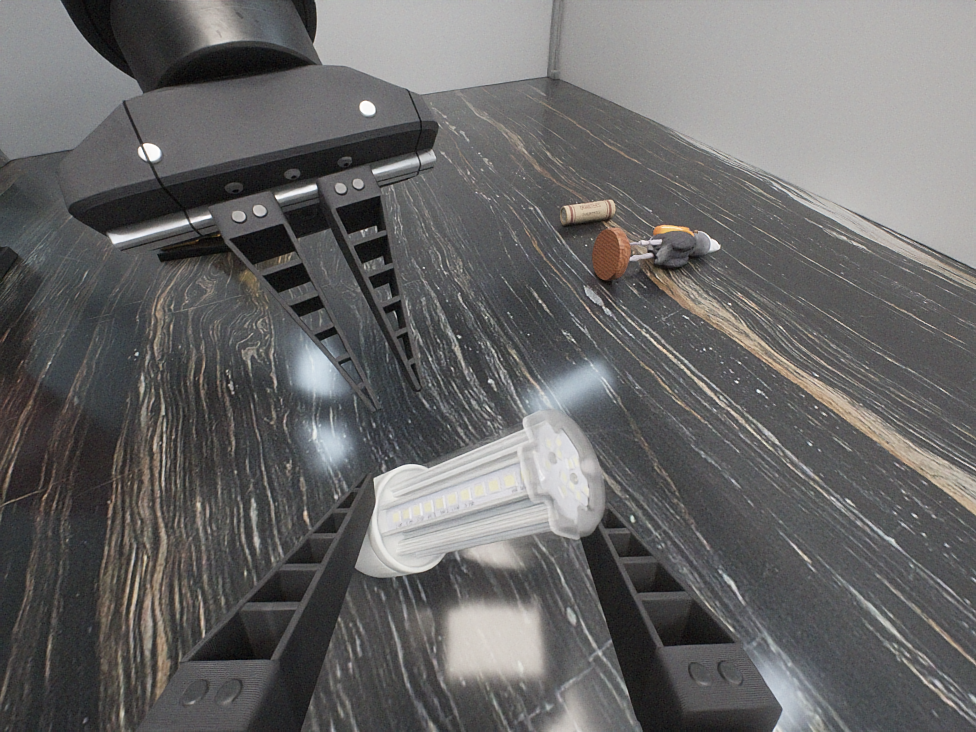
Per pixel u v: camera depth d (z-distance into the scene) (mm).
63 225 538
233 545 247
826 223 500
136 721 191
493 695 196
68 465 287
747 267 438
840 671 199
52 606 225
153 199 111
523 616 219
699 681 74
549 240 483
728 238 479
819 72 501
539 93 922
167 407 322
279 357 358
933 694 191
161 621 220
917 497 259
